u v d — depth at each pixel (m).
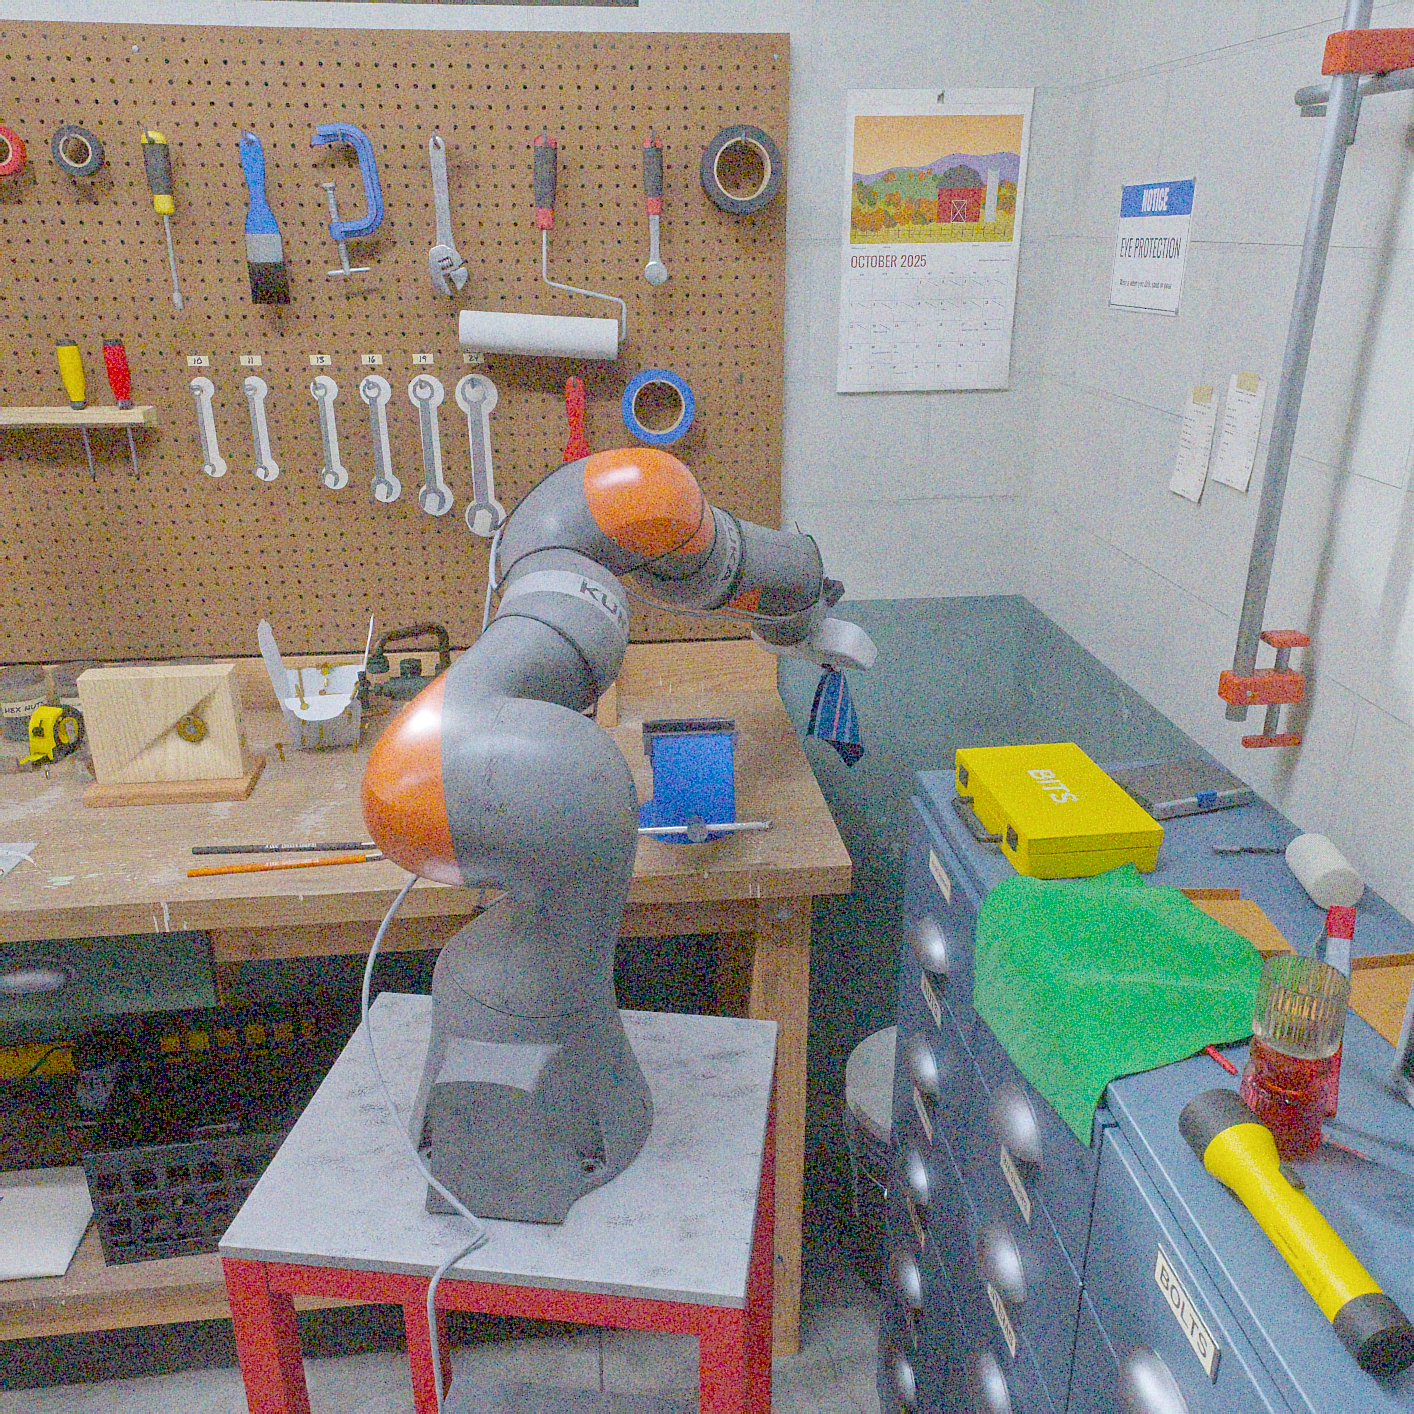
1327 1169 0.869
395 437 1.936
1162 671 1.639
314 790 1.790
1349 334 1.222
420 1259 1.080
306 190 1.796
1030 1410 1.141
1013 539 2.120
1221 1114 0.850
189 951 1.598
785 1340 1.946
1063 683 1.982
